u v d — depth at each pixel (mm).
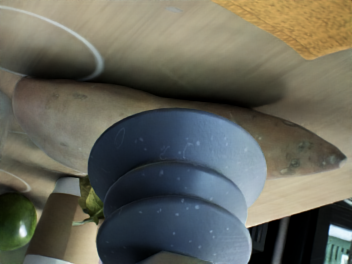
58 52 452
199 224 99
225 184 104
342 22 319
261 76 420
